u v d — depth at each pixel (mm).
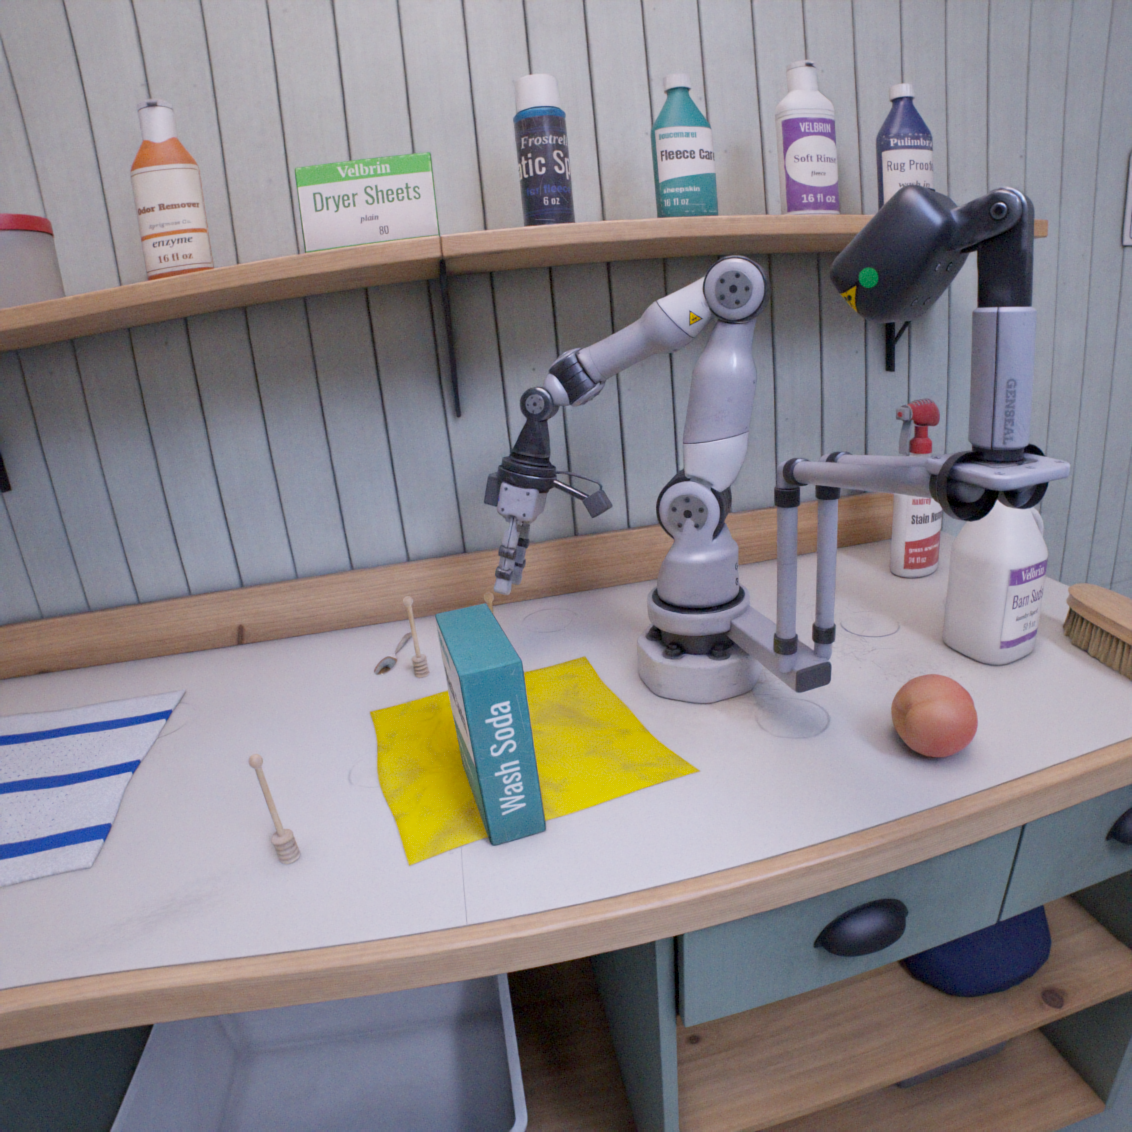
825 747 644
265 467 965
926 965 829
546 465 771
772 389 1077
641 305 1000
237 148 827
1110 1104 888
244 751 730
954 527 1227
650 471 1080
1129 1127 934
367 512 1015
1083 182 1069
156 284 647
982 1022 768
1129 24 996
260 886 527
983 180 1034
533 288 964
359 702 822
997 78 985
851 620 899
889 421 1135
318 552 1018
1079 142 1045
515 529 780
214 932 478
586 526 1087
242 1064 1085
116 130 787
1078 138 1042
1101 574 1350
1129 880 820
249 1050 1111
